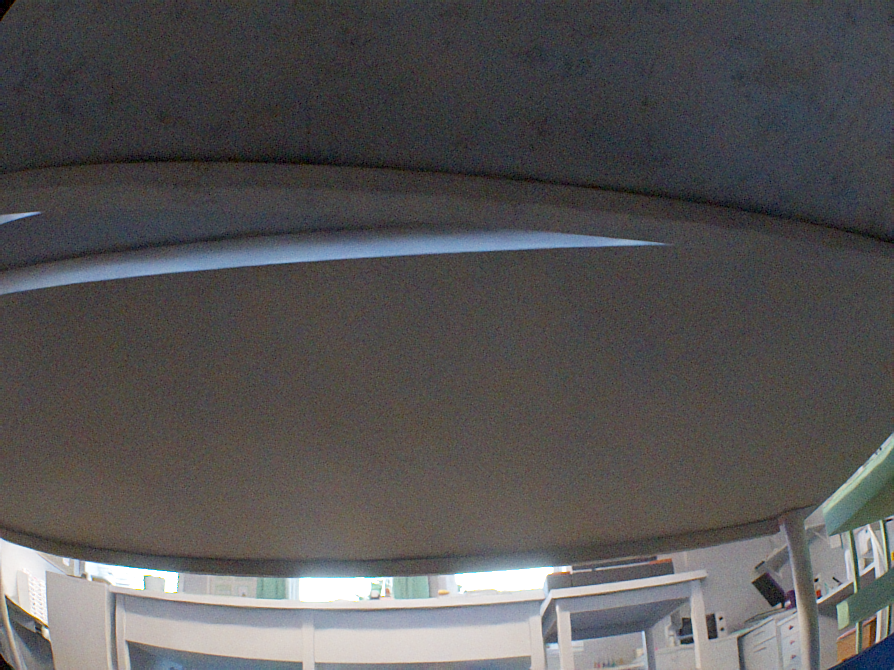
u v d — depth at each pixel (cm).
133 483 108.5
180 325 71.7
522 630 235.9
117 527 129.6
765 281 71.3
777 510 144.0
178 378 80.6
